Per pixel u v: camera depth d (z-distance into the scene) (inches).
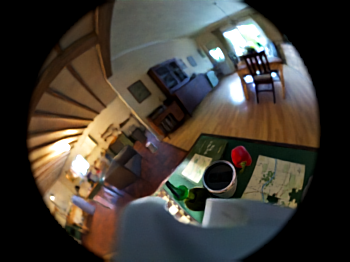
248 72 39.48
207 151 15.25
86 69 33.58
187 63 115.65
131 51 69.82
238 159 9.22
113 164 61.38
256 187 6.35
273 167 6.03
